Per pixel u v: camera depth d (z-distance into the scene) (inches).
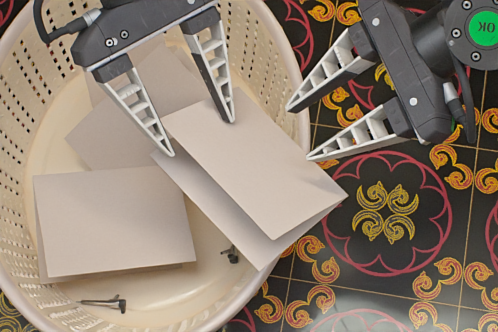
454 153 43.94
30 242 42.76
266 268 37.84
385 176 43.70
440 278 42.13
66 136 42.83
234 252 42.31
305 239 42.89
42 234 39.46
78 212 40.24
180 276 42.45
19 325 42.09
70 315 40.12
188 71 41.54
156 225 40.92
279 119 43.27
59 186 40.50
